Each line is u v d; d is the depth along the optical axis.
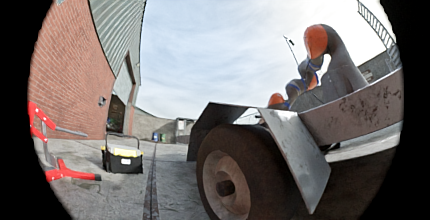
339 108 0.178
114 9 1.450
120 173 0.664
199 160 0.512
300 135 0.215
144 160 1.493
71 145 0.561
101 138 2.105
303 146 0.184
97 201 0.164
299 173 0.119
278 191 0.155
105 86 2.383
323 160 0.170
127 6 1.964
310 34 0.346
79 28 0.643
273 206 0.140
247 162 0.250
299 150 0.167
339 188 0.217
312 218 0.150
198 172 0.503
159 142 6.616
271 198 0.153
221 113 0.518
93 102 1.737
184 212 0.385
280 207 0.132
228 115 0.545
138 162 0.878
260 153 0.233
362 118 0.104
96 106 1.908
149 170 1.055
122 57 3.307
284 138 0.179
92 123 1.667
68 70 0.686
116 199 0.279
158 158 1.917
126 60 4.306
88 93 1.472
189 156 0.615
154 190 0.587
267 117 0.211
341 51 0.239
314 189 0.094
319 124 0.231
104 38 1.628
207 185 0.448
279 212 0.125
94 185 0.268
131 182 0.584
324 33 0.290
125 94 5.430
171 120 8.387
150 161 1.527
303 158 0.152
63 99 0.627
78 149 0.612
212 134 0.432
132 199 0.359
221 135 0.375
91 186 0.238
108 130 5.417
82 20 0.626
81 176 0.233
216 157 0.457
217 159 0.463
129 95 6.257
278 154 0.223
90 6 0.623
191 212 0.395
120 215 0.177
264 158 0.219
